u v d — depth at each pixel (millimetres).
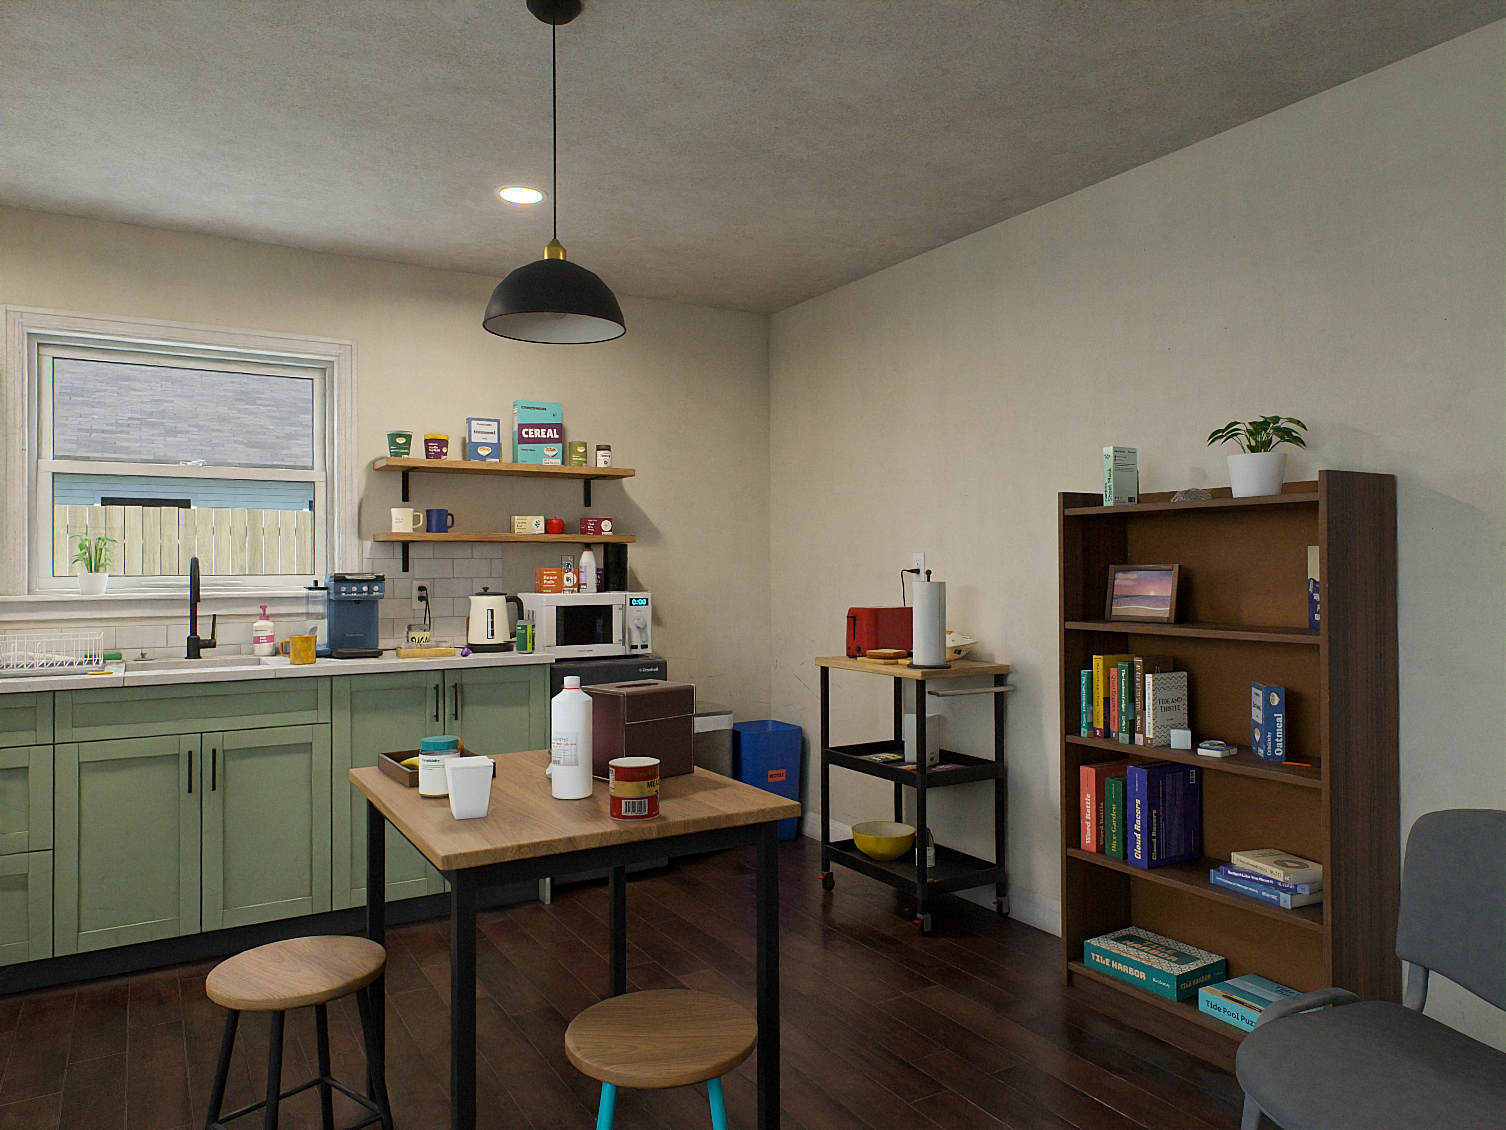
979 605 3755
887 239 3849
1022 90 2650
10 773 2964
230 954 3297
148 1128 2278
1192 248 2998
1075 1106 2346
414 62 2490
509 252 3987
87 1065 2569
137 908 3120
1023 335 3568
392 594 4083
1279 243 2771
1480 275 2359
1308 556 2623
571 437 4482
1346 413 2617
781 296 4652
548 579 4143
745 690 4919
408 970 3155
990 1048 2627
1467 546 2381
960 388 3841
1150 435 3121
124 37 2373
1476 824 1747
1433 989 2445
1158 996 2773
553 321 2361
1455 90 2404
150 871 3138
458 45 2410
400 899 3503
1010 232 3622
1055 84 2619
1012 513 3613
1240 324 2868
